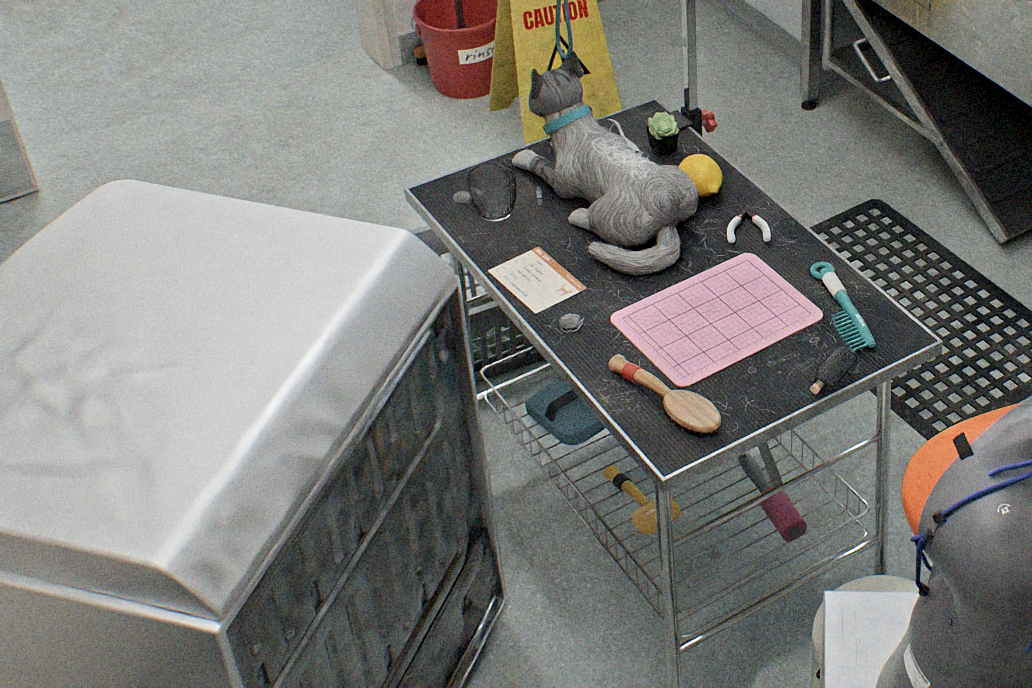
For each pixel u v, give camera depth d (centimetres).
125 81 461.7
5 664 221.2
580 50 422.3
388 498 251.2
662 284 274.1
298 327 234.6
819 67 451.0
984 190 408.1
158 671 211.7
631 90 463.4
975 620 180.2
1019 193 411.2
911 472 186.3
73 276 242.8
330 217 255.7
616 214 274.9
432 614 275.4
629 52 480.1
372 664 253.7
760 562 324.6
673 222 279.7
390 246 250.3
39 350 229.6
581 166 284.1
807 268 278.3
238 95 457.1
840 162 436.9
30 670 220.5
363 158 433.8
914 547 328.6
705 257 280.1
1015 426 182.7
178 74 465.3
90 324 234.2
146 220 254.2
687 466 240.1
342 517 233.6
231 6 496.8
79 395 222.4
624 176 278.2
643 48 482.1
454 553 280.7
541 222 287.1
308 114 450.1
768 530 331.4
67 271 243.7
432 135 443.2
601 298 270.8
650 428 246.4
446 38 442.8
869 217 416.4
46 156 431.5
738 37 488.3
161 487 209.1
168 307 237.6
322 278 243.6
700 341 262.1
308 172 428.1
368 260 247.3
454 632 289.4
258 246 249.5
